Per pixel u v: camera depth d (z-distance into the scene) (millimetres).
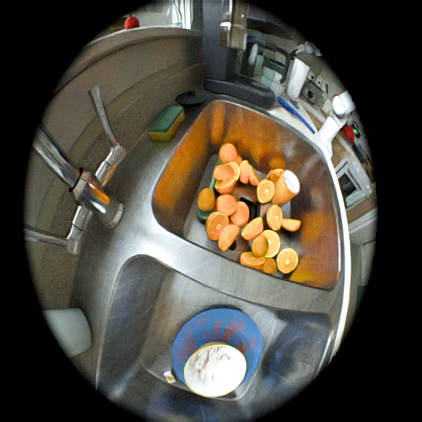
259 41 128
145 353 204
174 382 170
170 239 137
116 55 73
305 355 86
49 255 64
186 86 296
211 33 137
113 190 165
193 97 242
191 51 222
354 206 582
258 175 408
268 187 333
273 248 269
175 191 236
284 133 257
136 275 160
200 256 130
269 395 82
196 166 320
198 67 300
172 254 131
